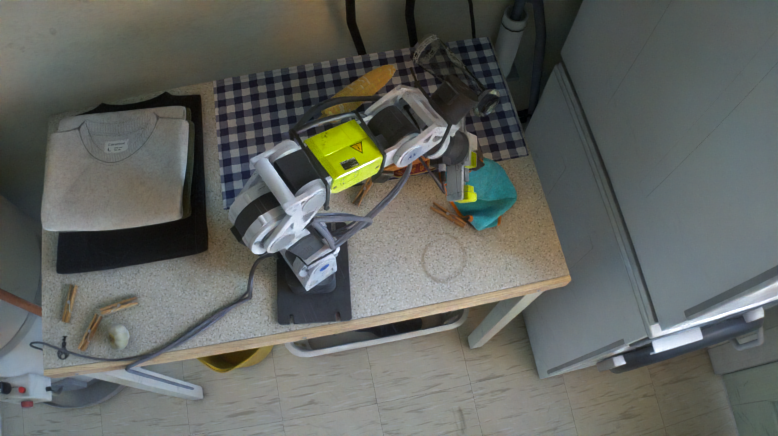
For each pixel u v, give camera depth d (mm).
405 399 1791
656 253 977
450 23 1288
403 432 1751
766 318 1533
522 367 1831
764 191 669
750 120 673
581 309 1369
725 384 1781
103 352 963
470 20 1291
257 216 680
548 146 1408
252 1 1099
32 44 1048
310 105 1160
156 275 1020
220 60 1244
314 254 847
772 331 1484
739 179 718
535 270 1031
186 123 1057
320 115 1151
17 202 1608
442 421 1765
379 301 1008
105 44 1108
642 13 877
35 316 1271
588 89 1132
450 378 1818
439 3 1217
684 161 845
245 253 1039
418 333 1608
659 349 1105
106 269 1013
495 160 1115
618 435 1740
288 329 987
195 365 1824
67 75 1162
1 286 1127
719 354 1772
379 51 1335
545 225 1065
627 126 1005
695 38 754
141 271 1023
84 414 1747
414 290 1016
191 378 1807
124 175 1022
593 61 1085
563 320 1506
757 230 694
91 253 1017
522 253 1043
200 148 1096
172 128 1053
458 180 869
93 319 975
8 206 1240
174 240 1027
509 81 1424
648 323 1044
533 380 1814
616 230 1121
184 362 1826
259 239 687
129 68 1195
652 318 1027
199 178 1070
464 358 1843
